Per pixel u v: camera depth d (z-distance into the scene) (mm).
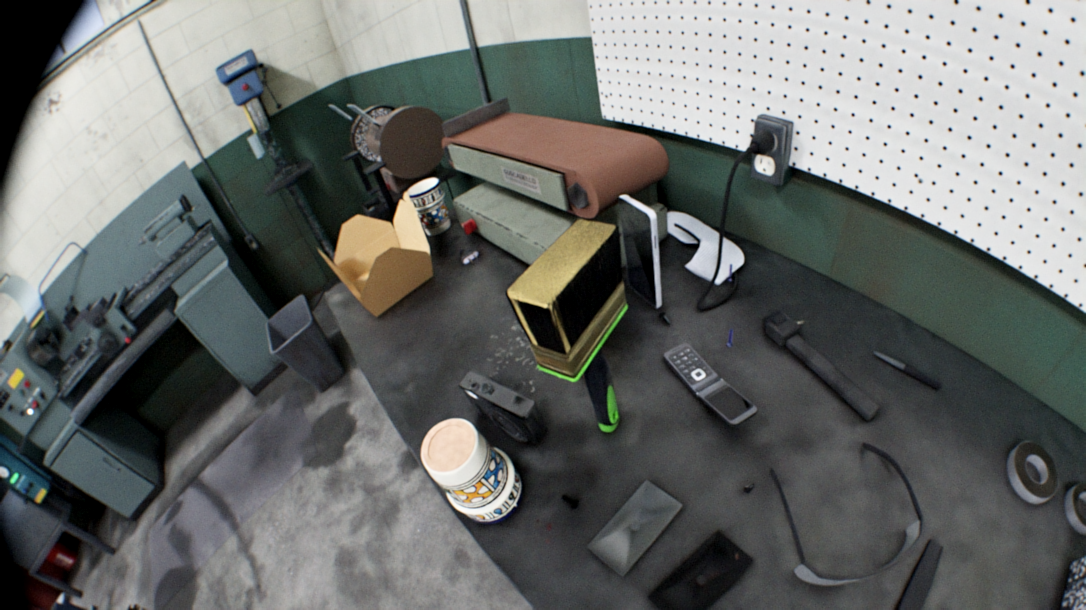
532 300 282
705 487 443
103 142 770
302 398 1755
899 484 413
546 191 575
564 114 845
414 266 689
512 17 718
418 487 1418
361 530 1299
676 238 746
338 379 1812
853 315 590
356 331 668
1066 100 223
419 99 1291
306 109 1696
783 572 372
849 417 479
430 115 984
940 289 510
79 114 574
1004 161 321
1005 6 210
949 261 474
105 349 957
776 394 513
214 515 1292
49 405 701
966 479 400
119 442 1138
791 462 451
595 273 322
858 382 511
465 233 790
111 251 1000
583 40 658
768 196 643
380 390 570
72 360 815
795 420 486
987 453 415
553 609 367
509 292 290
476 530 426
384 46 1204
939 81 322
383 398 559
